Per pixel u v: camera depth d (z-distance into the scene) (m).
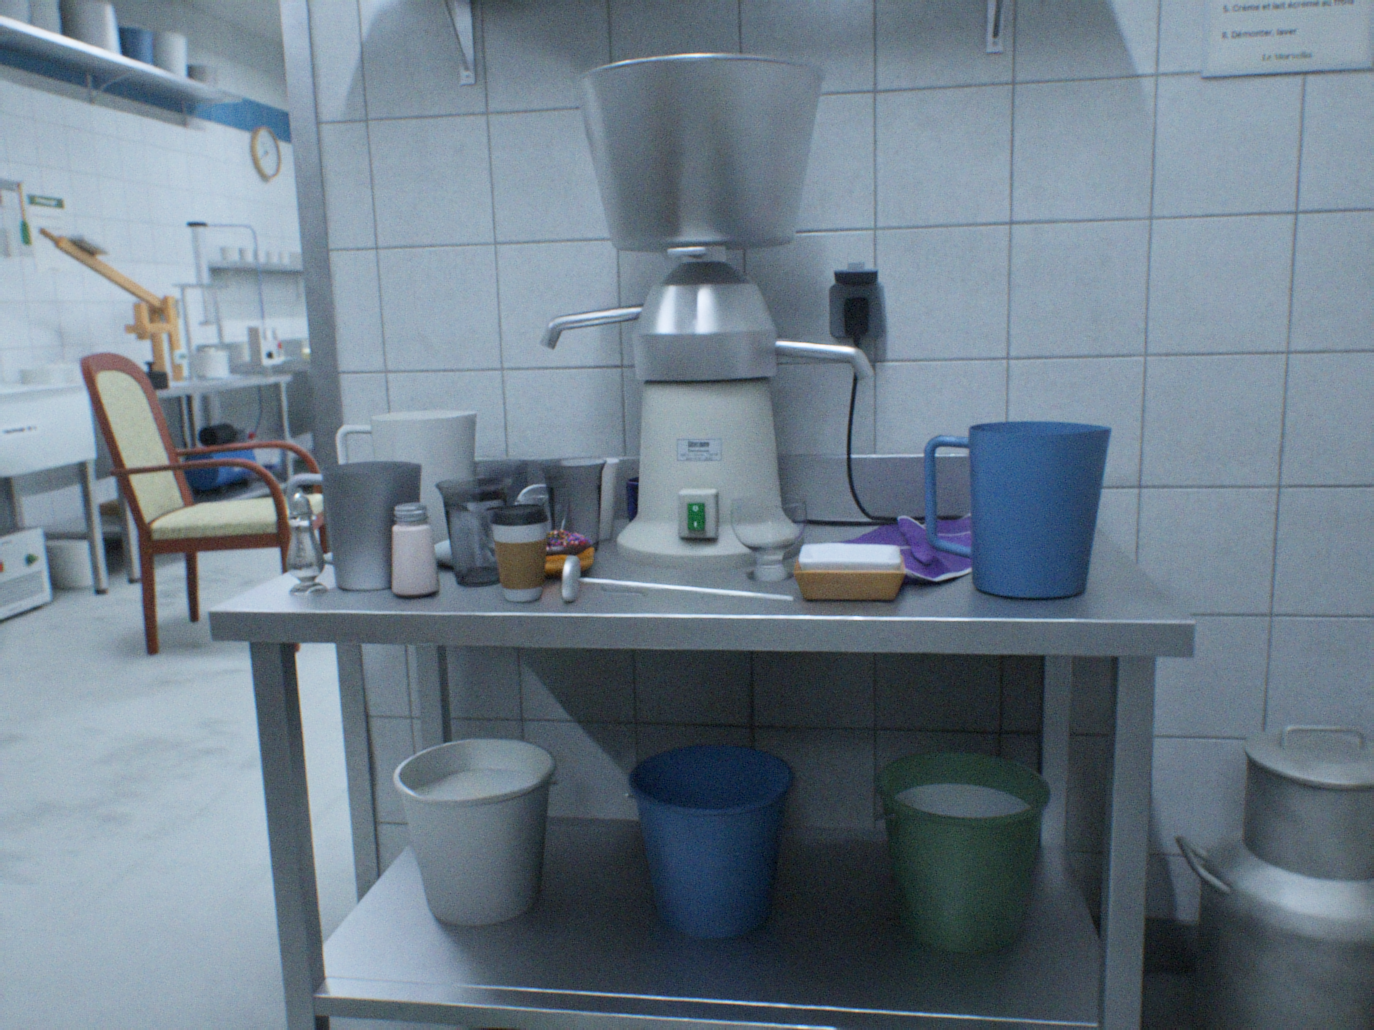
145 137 5.970
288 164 7.449
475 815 1.565
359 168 1.867
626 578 1.453
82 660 3.839
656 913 1.640
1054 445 1.249
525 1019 1.428
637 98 1.382
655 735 1.966
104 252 4.997
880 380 1.803
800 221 1.778
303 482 1.442
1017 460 1.261
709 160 1.389
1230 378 1.726
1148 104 1.675
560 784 2.009
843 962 1.505
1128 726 1.251
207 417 6.529
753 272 1.803
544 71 1.795
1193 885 1.873
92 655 3.894
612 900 1.680
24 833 2.541
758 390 1.522
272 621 1.349
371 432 1.702
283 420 6.200
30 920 2.168
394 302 1.898
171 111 6.192
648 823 1.564
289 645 1.412
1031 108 1.700
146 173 5.978
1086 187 1.708
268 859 2.385
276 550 5.573
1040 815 1.507
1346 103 1.637
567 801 2.013
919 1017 1.385
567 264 1.844
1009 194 1.726
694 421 1.496
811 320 1.803
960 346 1.776
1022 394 1.775
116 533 4.931
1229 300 1.707
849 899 1.663
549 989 1.464
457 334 1.892
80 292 5.475
